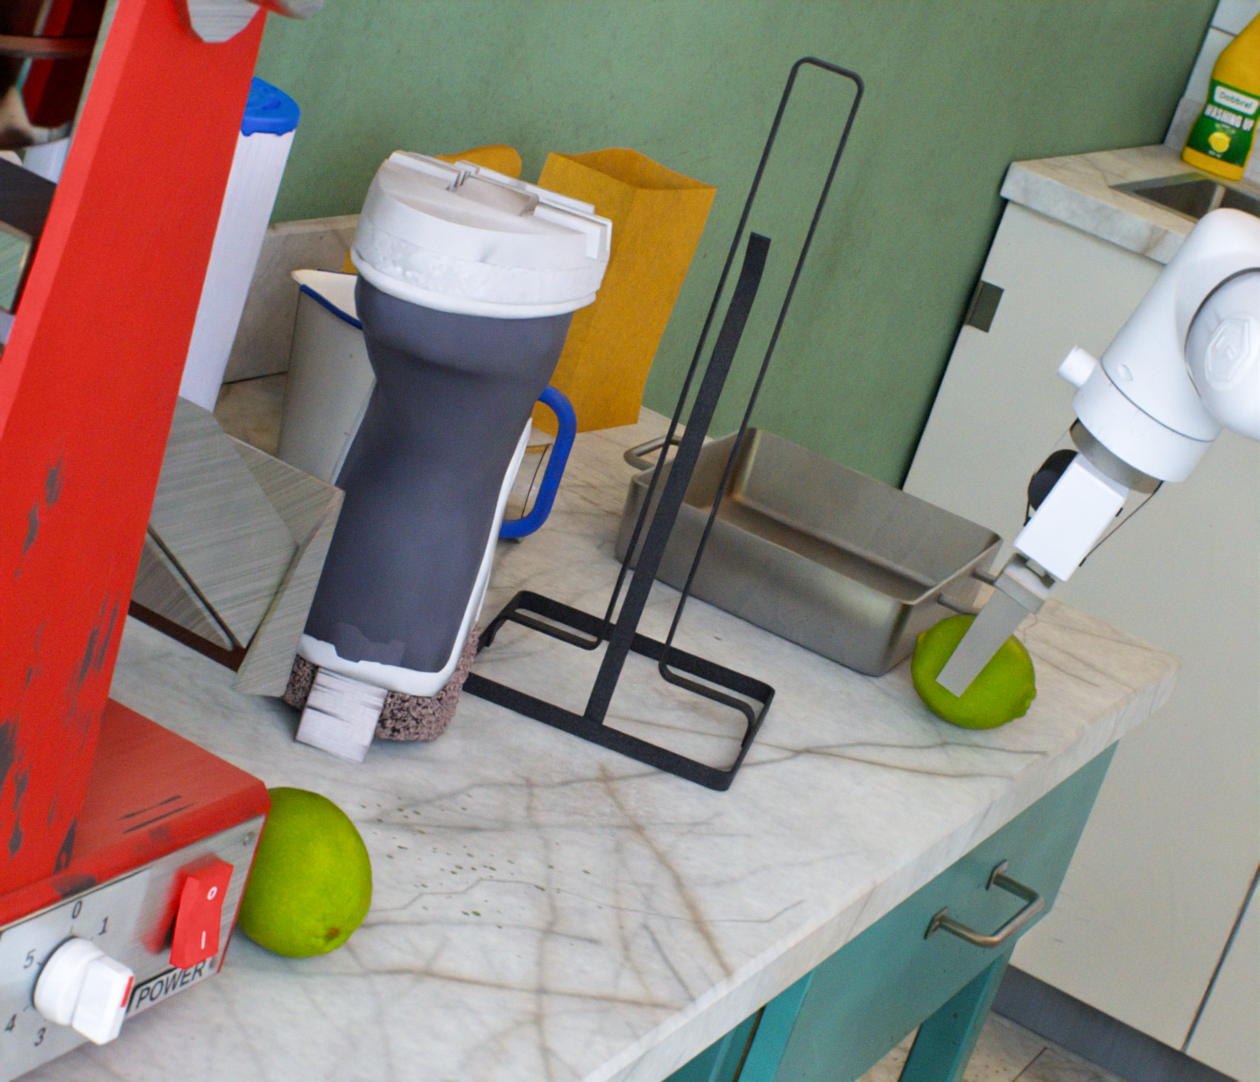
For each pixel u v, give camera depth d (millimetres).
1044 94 3184
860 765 1599
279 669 1224
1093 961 3279
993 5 2911
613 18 2161
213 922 1079
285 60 1783
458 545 1381
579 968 1267
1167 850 3225
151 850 1033
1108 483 1606
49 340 850
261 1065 1107
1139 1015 3265
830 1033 1561
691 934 1334
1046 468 1635
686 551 1756
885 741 1646
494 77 2034
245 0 857
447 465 1347
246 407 1822
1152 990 3255
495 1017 1201
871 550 1939
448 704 1422
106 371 884
